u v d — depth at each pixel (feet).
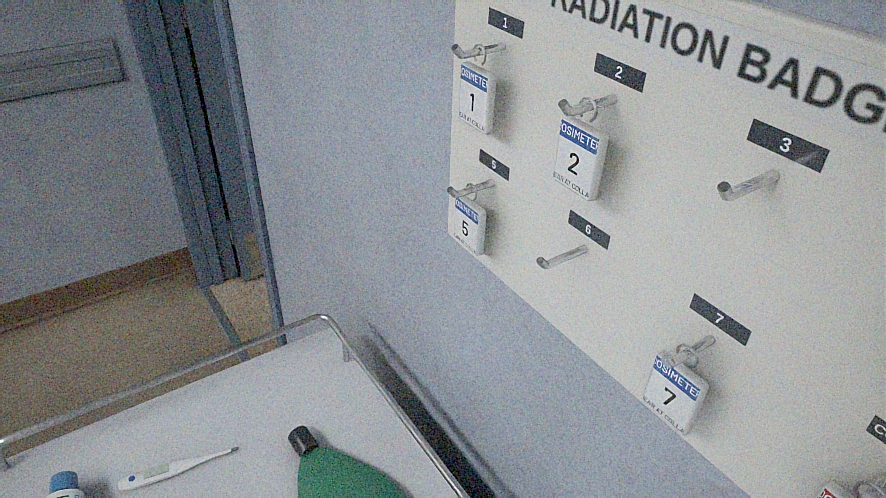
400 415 2.403
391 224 2.517
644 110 1.233
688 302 1.295
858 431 1.070
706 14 1.060
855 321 1.014
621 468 1.742
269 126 3.471
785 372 1.154
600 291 1.516
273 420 2.547
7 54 5.976
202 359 2.604
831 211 0.990
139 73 6.728
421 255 2.376
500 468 2.391
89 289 7.642
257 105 3.534
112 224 7.402
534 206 1.628
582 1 1.275
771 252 1.100
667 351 1.391
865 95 0.895
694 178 1.186
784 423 1.192
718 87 1.085
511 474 2.329
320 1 2.408
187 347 7.139
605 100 1.264
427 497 2.289
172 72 6.394
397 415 2.416
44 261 7.181
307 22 2.576
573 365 1.777
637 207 1.330
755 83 1.026
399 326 2.796
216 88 6.569
